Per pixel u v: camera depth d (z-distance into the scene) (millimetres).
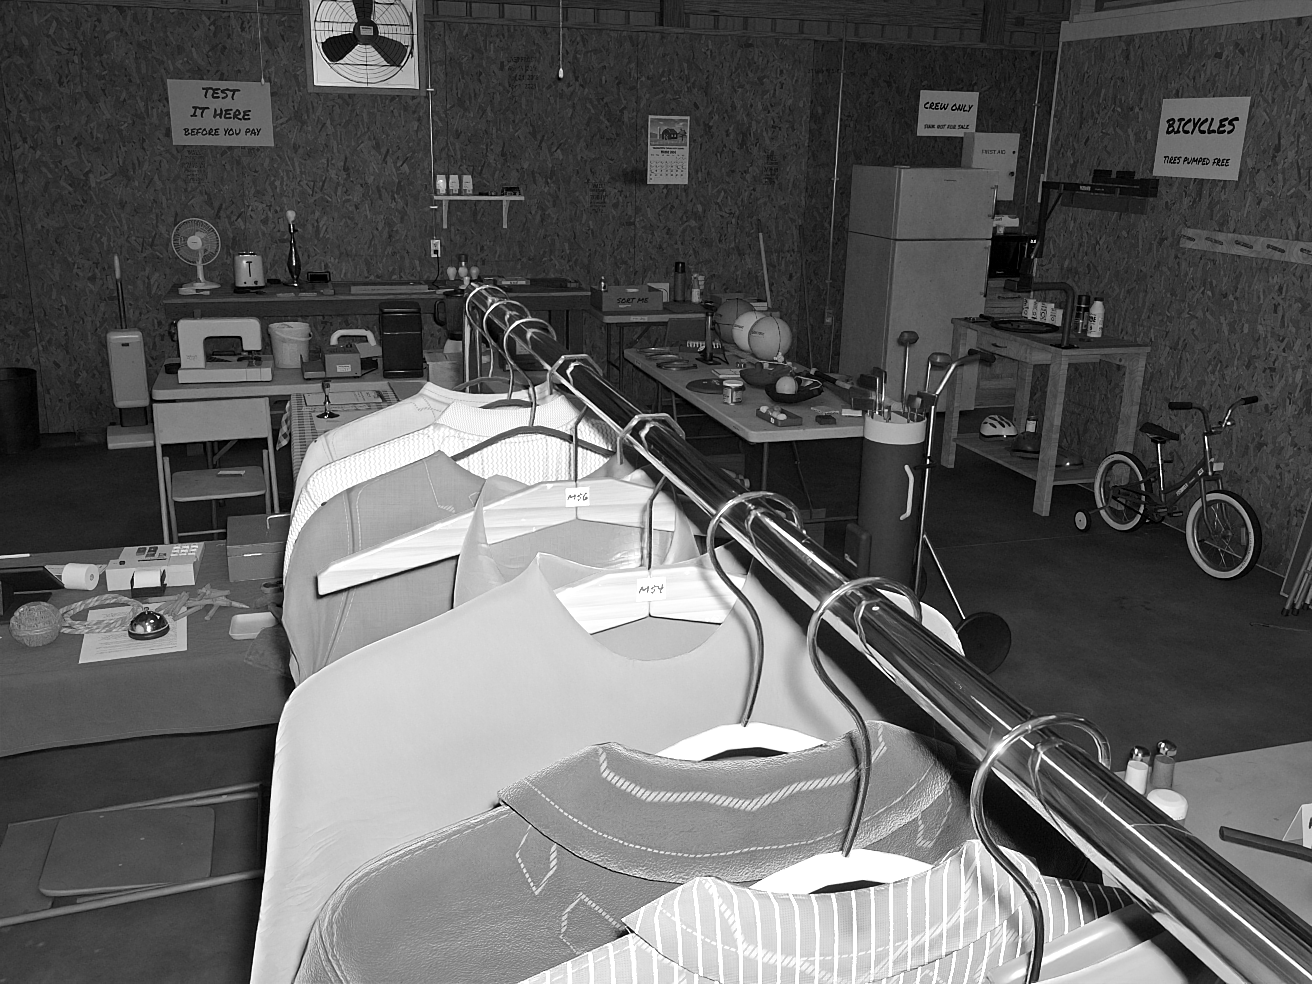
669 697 789
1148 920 434
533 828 601
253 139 6936
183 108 6780
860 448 7190
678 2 7453
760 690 812
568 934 623
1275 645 4487
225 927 2780
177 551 3012
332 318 7361
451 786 766
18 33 6439
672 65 7541
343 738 731
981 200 7655
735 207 7936
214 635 2592
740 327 5856
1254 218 5206
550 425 1282
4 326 6827
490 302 1295
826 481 6486
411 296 6761
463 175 7220
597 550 1028
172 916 2814
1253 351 5261
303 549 1120
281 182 7049
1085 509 6097
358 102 7050
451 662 748
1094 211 6229
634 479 1018
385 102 7095
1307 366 4986
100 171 6747
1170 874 309
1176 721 3879
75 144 6671
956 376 6656
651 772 609
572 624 766
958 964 539
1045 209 6509
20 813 3217
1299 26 4912
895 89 8035
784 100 7826
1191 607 4837
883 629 457
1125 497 5614
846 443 7300
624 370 8031
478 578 942
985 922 532
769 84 7765
